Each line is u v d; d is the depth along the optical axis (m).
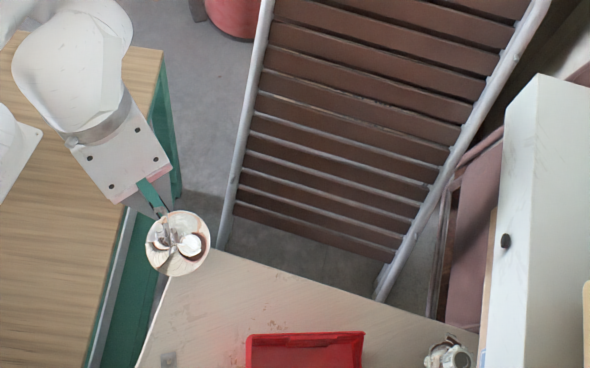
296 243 1.599
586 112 0.496
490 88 1.026
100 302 0.836
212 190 1.654
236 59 1.894
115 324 1.315
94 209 0.892
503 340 0.425
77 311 0.815
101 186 0.627
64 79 0.506
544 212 0.444
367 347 0.773
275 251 1.582
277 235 1.605
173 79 1.831
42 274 0.835
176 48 1.893
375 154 1.219
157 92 1.116
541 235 0.434
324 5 1.038
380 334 0.783
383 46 1.090
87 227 0.876
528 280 0.415
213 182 1.667
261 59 1.110
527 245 0.431
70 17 0.541
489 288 0.518
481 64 1.031
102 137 0.563
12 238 0.857
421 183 1.729
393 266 1.385
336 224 1.384
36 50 0.509
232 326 0.770
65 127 0.546
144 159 0.639
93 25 0.542
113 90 0.553
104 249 0.862
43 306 0.814
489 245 0.548
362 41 1.094
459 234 1.383
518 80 1.605
